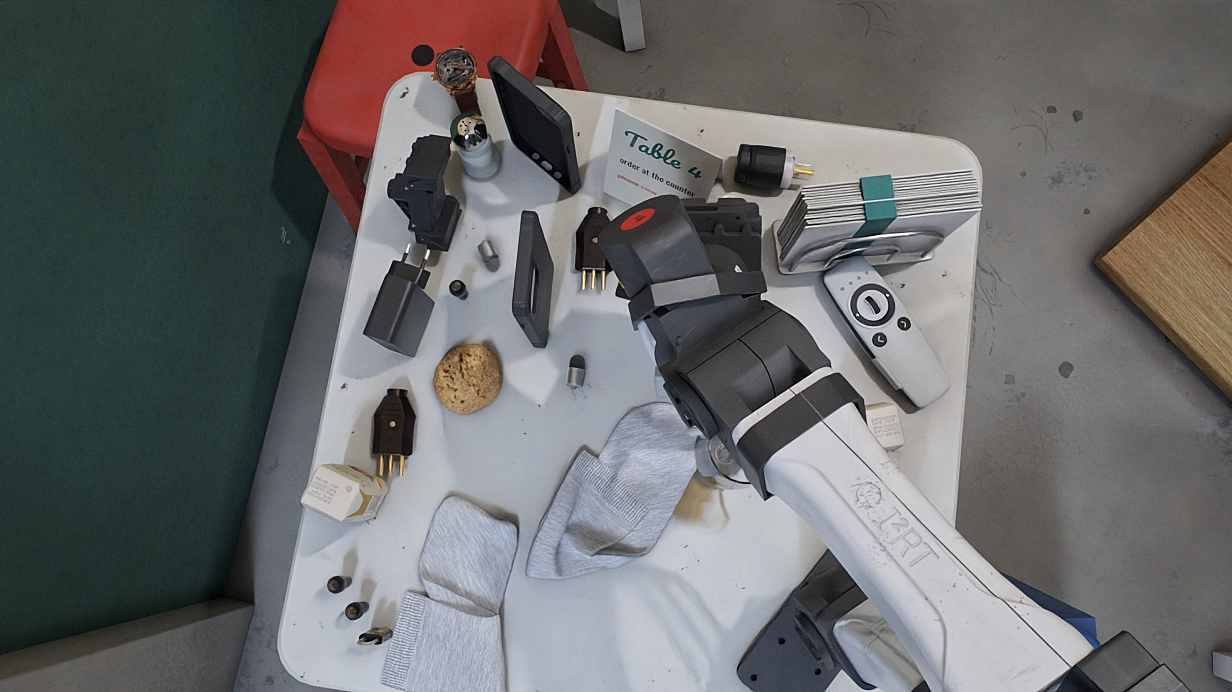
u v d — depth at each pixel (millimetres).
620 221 545
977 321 1548
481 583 790
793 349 473
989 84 1620
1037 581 1474
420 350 828
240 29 1209
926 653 381
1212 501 1489
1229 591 1465
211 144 1192
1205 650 1450
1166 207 1516
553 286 836
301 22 1382
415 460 811
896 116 1614
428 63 1168
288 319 1546
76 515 1055
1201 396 1518
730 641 779
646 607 785
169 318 1172
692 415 513
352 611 762
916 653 400
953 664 370
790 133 856
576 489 786
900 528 407
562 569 783
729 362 480
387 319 747
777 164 810
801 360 468
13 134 844
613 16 1659
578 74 1434
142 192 1061
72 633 1093
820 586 661
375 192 855
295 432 1542
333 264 1591
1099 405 1520
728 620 782
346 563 797
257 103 1294
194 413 1285
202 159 1177
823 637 629
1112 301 1549
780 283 831
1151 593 1467
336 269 1589
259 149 1326
